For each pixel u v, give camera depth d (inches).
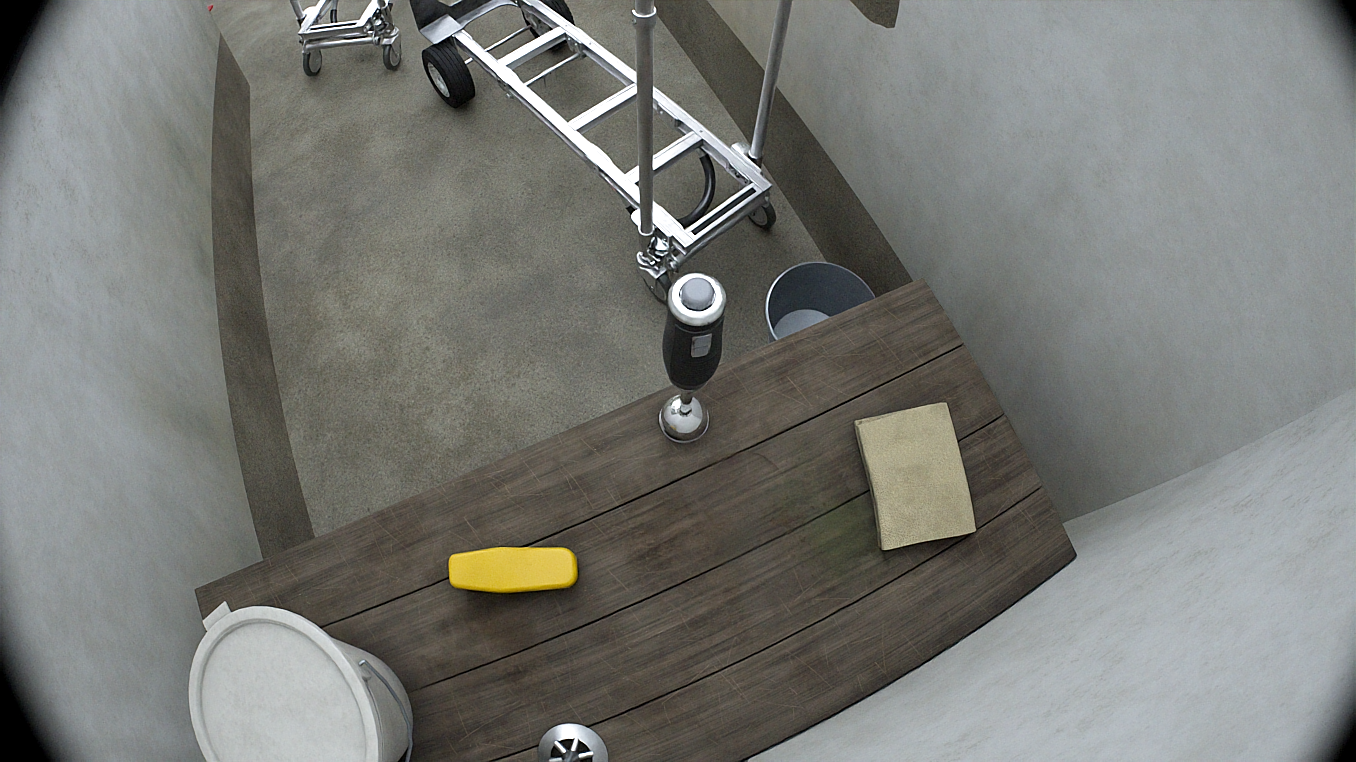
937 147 50.49
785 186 80.69
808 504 37.04
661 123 85.59
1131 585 24.16
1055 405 49.02
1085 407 45.45
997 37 38.22
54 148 30.24
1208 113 25.45
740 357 39.97
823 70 60.84
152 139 49.28
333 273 76.02
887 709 29.01
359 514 65.94
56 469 25.55
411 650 32.99
